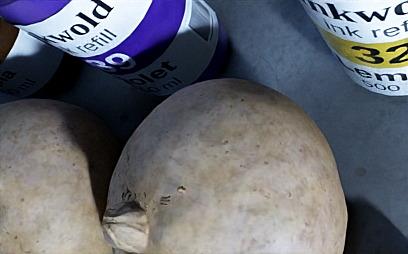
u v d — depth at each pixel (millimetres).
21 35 295
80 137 232
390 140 237
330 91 257
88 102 331
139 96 313
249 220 159
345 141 246
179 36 242
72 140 228
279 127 175
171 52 244
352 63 198
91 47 215
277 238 160
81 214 220
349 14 148
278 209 161
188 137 173
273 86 273
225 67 290
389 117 240
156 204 169
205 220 160
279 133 173
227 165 165
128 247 166
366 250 228
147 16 218
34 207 211
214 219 160
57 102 249
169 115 185
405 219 224
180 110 184
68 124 233
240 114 177
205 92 189
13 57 296
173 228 161
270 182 163
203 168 166
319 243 167
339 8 147
